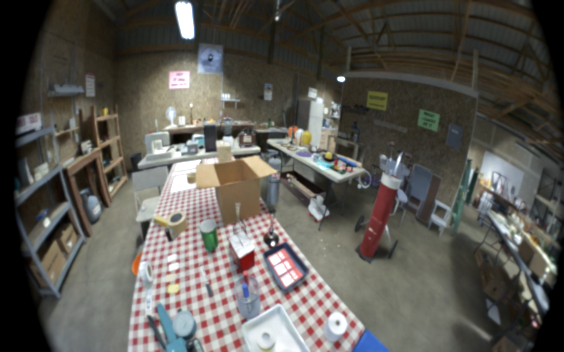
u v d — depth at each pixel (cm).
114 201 136.2
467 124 130.3
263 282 47.1
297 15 388.9
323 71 541.6
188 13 136.8
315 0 392.1
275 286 46.4
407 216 230.6
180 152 161.4
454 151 160.6
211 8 245.7
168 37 210.2
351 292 113.1
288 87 457.0
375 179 300.1
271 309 36.2
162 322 22.5
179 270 41.3
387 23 316.9
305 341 31.1
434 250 146.4
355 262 144.6
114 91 152.2
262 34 349.6
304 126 488.2
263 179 306.8
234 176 96.0
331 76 577.1
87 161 71.1
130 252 90.4
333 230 191.6
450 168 170.7
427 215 208.1
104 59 95.8
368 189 325.7
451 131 157.4
